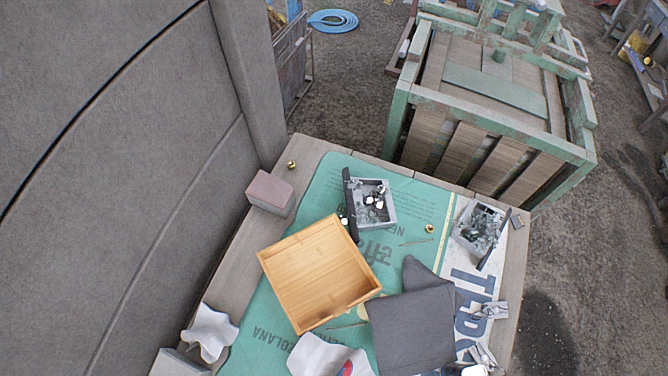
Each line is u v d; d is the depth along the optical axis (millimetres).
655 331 1117
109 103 344
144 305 534
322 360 490
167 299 614
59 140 289
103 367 432
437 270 615
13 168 230
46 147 266
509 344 525
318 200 701
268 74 680
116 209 414
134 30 333
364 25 2458
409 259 604
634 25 2097
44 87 241
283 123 866
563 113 891
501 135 803
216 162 662
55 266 314
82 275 367
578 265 1372
